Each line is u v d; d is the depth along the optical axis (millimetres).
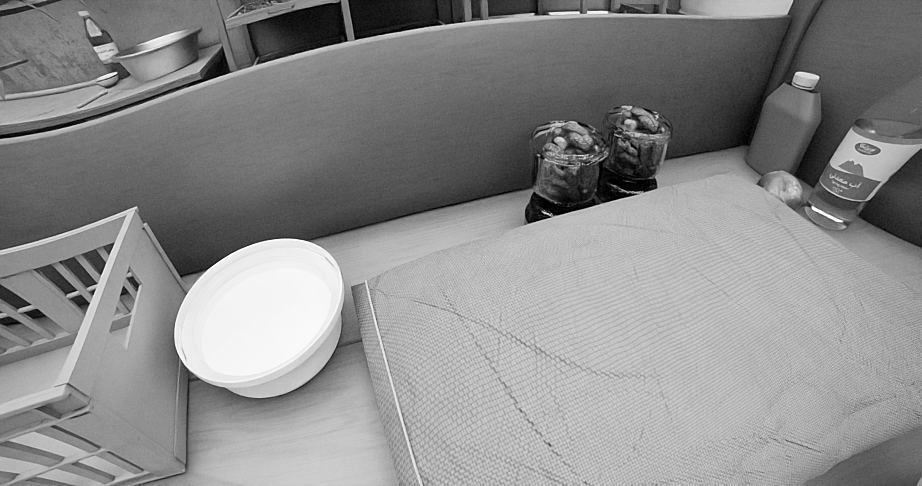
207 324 515
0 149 429
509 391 322
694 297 355
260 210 625
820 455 266
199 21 1729
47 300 487
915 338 311
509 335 355
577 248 423
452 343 368
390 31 2041
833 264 375
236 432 446
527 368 331
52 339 528
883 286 354
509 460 289
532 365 331
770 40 664
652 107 706
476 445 305
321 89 533
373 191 667
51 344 530
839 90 618
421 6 2053
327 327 451
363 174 641
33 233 507
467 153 671
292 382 460
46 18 1520
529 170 728
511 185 739
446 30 527
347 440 439
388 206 695
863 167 533
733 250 399
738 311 337
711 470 257
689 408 285
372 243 682
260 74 491
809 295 341
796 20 642
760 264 380
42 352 533
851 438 274
